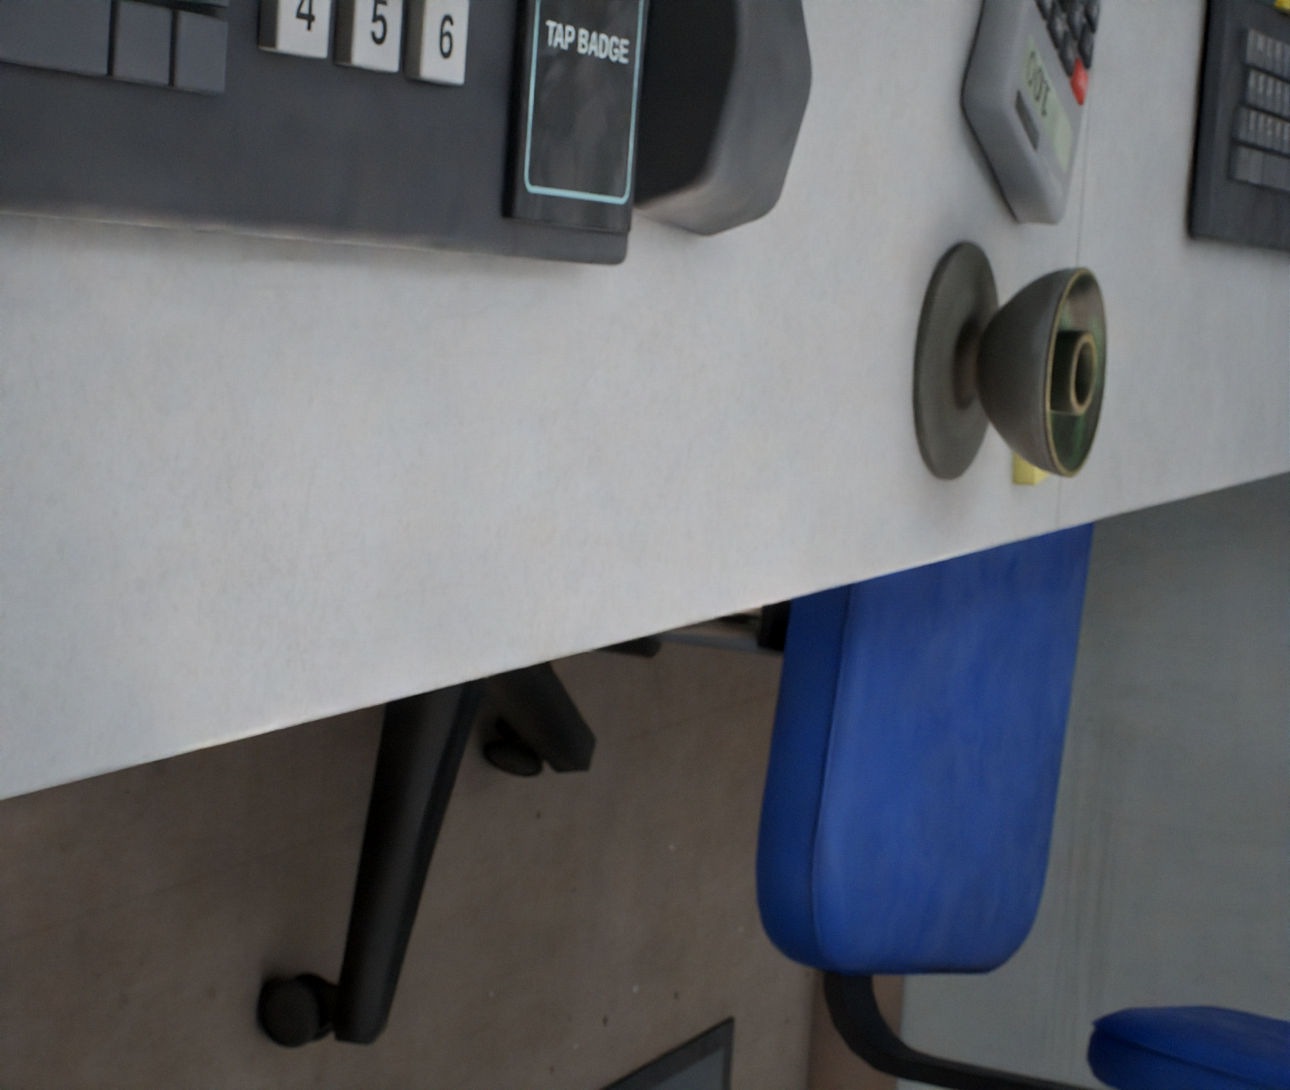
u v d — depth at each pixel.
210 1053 2.179
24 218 0.661
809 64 0.967
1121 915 3.160
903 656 1.914
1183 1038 1.815
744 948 3.098
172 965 2.121
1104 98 1.380
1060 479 1.385
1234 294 1.637
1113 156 1.403
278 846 2.234
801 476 1.093
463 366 0.851
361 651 0.816
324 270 0.777
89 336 0.688
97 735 0.708
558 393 0.907
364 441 0.805
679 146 0.926
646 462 0.970
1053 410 1.210
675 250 0.972
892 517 1.185
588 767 2.493
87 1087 2.041
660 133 0.928
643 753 2.814
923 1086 3.264
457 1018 2.529
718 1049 3.052
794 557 1.095
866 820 1.889
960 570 1.990
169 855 2.102
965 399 1.224
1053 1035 3.202
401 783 2.202
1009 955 2.208
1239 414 1.677
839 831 1.866
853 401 1.132
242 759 2.175
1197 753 3.112
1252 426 1.707
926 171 1.177
